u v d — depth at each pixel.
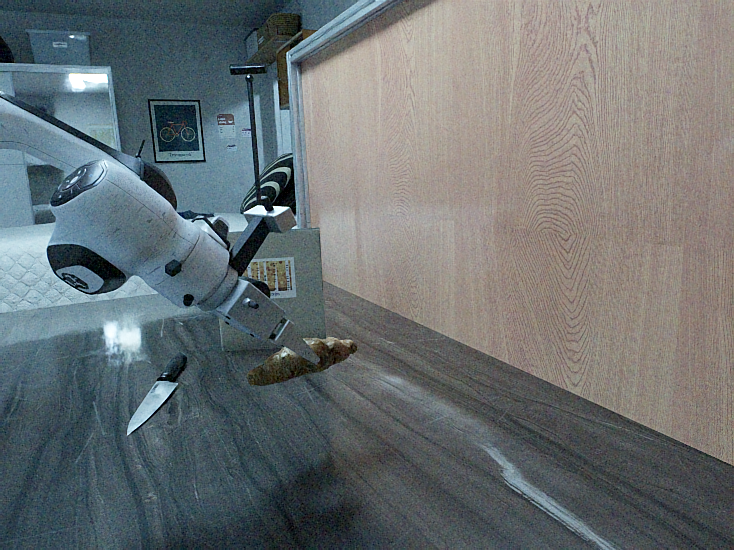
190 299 0.614
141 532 0.608
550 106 0.894
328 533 0.593
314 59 1.802
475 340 1.164
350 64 1.559
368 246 1.595
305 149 1.978
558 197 0.902
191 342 1.300
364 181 1.567
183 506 0.653
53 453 0.794
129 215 0.560
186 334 1.368
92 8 4.107
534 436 0.784
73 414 0.924
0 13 4.058
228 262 0.670
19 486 0.711
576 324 0.900
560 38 0.859
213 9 4.257
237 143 4.917
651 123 0.735
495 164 1.037
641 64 0.738
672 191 0.719
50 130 0.634
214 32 4.694
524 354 1.026
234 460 0.753
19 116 0.614
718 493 0.634
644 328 0.783
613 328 0.833
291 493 0.670
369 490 0.669
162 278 0.600
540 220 0.946
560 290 0.923
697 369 0.717
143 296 1.833
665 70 0.708
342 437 0.805
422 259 1.324
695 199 0.693
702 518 0.591
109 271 0.603
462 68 1.093
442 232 1.230
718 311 0.683
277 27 3.916
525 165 0.963
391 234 1.455
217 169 4.879
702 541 0.556
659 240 0.745
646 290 0.773
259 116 4.961
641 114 0.747
